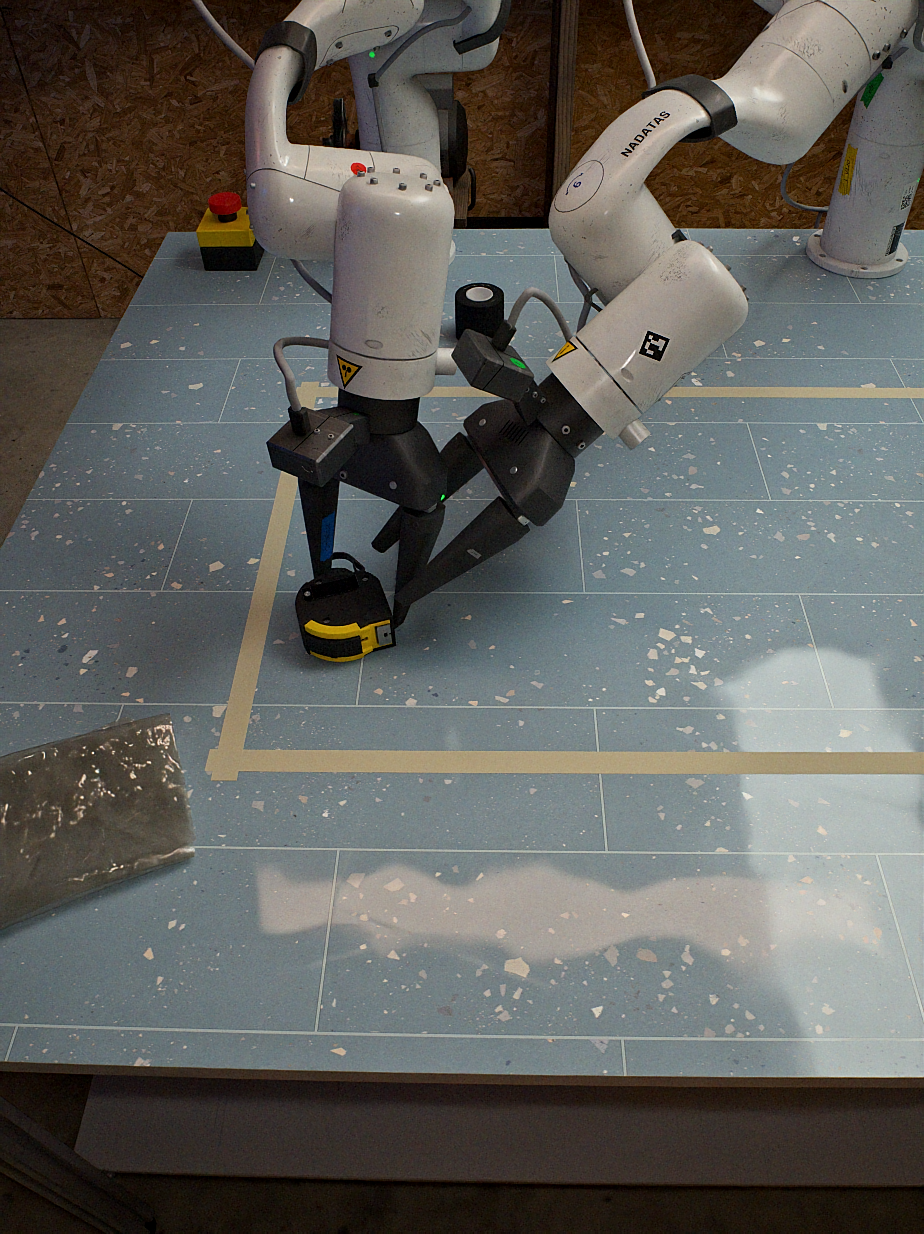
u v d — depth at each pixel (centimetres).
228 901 60.8
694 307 62.2
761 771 66.9
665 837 63.5
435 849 63.1
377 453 66.3
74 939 59.1
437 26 94.4
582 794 65.9
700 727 69.6
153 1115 98.4
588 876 61.6
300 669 74.0
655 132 63.4
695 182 222.3
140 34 202.5
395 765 67.7
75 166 224.3
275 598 79.3
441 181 64.4
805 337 106.0
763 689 71.9
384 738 69.4
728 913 59.7
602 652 74.7
